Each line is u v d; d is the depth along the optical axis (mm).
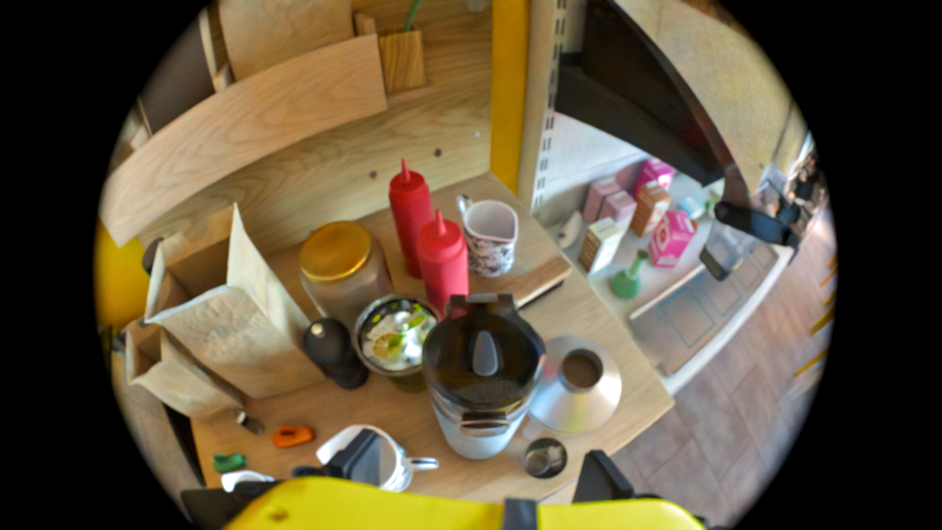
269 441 395
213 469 352
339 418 424
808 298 1475
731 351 1353
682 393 1267
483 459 381
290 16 290
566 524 56
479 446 291
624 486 90
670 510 55
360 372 431
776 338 1351
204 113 281
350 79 357
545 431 411
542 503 483
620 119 458
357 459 102
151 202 304
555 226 871
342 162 533
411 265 527
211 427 394
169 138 269
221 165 344
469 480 377
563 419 403
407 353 344
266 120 339
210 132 304
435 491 369
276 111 338
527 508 62
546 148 662
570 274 553
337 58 328
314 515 50
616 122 468
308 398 438
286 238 583
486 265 532
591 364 462
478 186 679
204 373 351
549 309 517
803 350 1264
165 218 406
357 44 326
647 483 1054
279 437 379
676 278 769
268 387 410
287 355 372
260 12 262
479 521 58
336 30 339
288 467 376
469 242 512
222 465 339
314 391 445
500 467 386
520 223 619
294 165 491
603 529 52
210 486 333
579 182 802
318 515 51
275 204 522
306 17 303
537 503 64
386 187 615
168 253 284
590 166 775
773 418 1083
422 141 577
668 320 699
